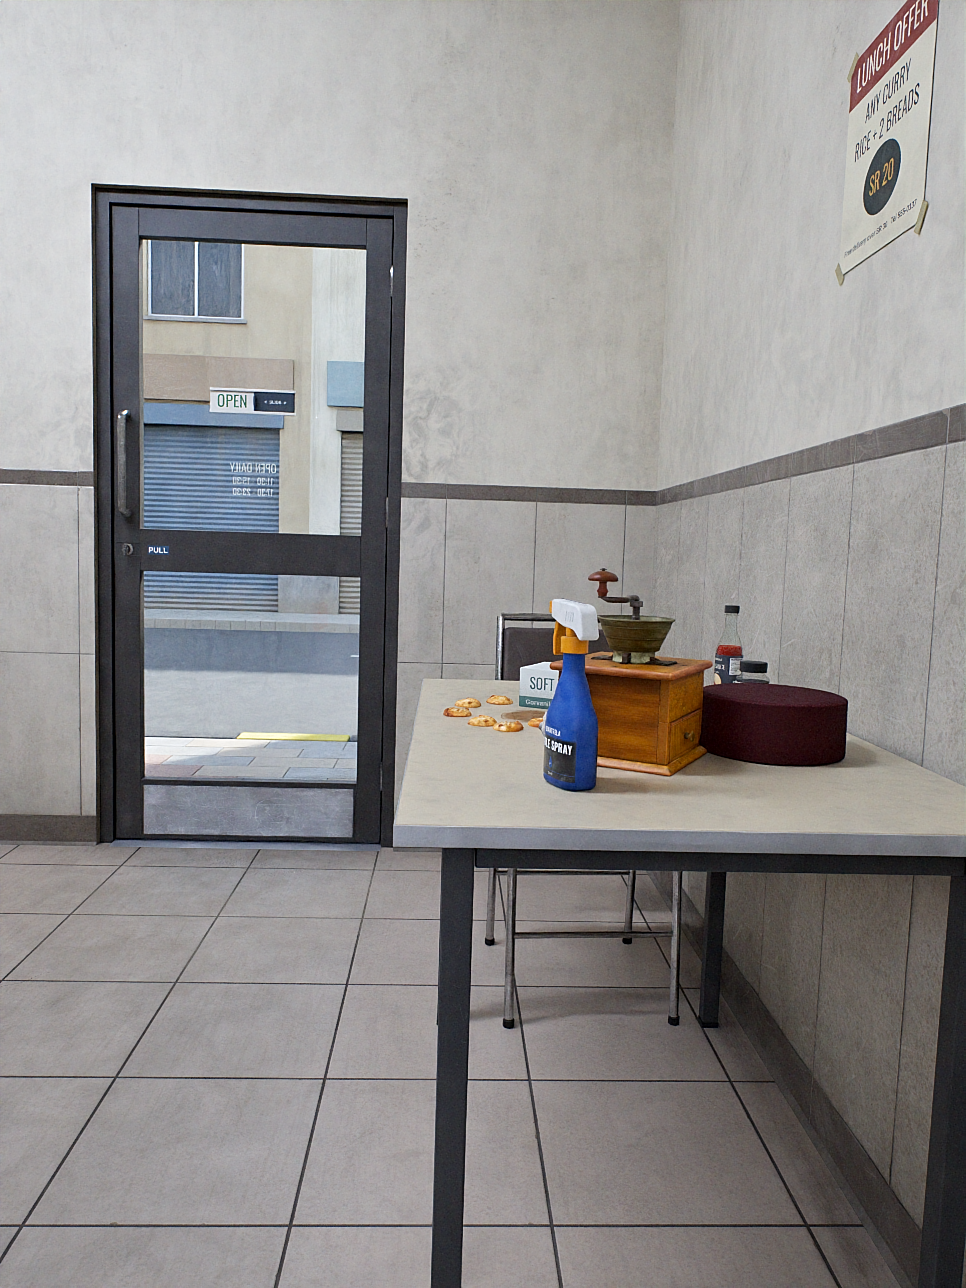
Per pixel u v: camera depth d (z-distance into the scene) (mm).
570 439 3114
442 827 966
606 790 1128
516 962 2375
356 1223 1441
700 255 2658
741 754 1310
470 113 3001
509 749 1345
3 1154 1575
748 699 1313
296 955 2375
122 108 2956
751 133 2223
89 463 3057
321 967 2312
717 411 2444
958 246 1291
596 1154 1625
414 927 2574
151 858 3065
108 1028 1991
